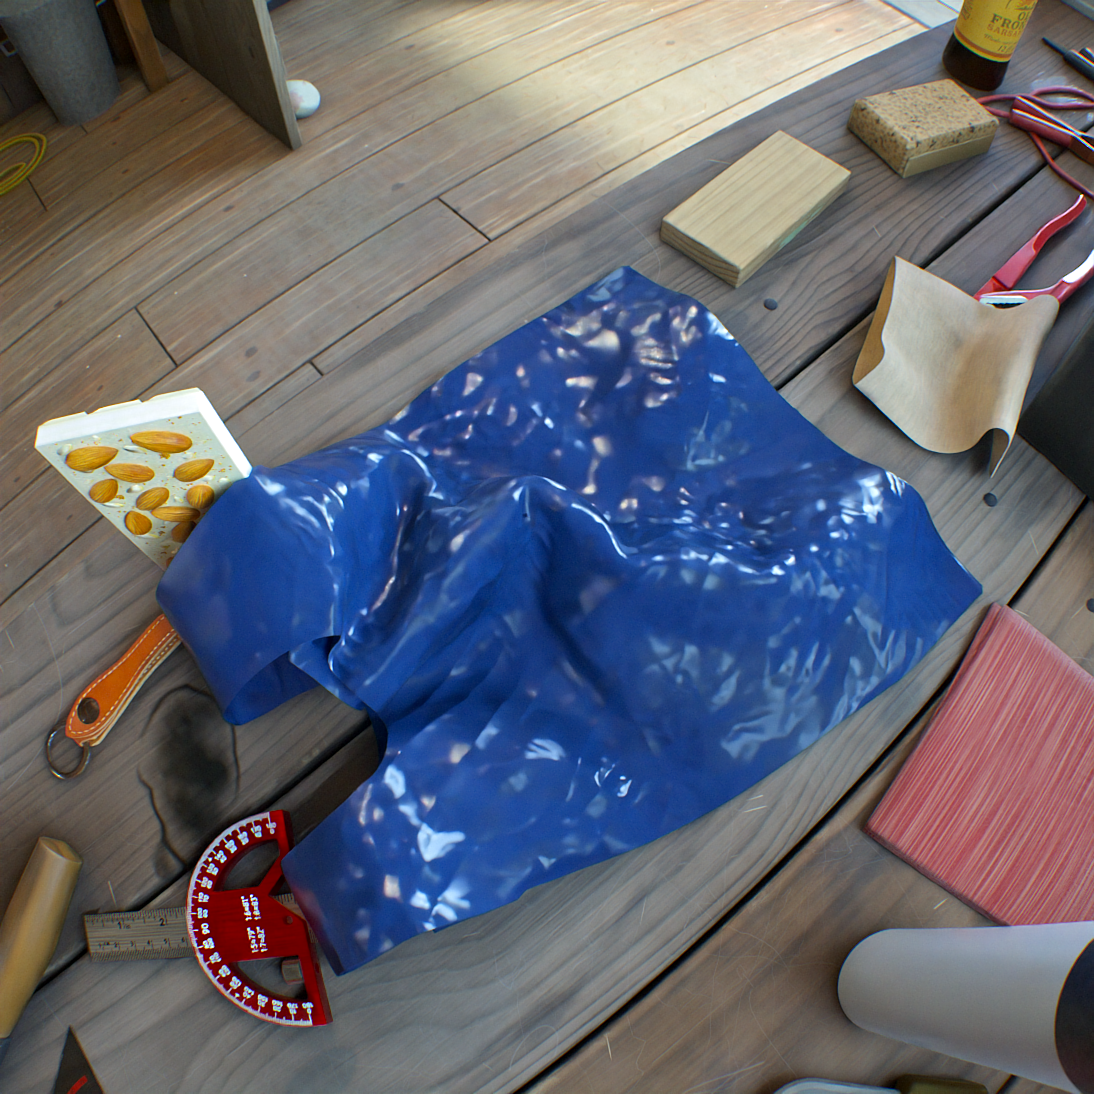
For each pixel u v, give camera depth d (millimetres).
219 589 340
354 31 2068
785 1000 350
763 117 590
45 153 1909
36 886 333
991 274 530
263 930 350
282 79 1638
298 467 374
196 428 303
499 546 382
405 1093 330
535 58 1990
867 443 470
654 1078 335
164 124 1920
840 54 2052
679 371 462
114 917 352
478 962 358
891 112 553
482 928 365
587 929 365
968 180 571
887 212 550
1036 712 397
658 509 445
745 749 395
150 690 408
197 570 341
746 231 510
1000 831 373
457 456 461
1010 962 209
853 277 522
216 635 343
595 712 405
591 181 1786
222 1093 324
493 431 463
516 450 459
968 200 561
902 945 304
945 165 577
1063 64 668
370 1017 346
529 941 363
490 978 355
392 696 364
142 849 374
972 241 542
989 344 470
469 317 503
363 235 1717
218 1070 329
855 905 368
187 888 367
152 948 347
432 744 368
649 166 1808
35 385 1572
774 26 2095
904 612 417
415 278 1664
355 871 328
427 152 1827
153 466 322
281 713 405
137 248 1724
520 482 392
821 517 416
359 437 437
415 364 489
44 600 427
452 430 465
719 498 447
